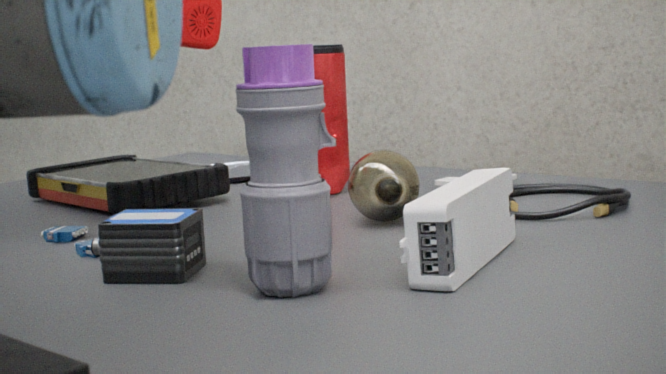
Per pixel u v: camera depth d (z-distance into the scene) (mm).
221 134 1535
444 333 532
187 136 1589
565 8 1123
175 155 1461
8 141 1955
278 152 603
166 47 356
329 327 554
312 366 489
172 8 364
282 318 577
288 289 616
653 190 953
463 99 1234
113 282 679
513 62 1179
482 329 535
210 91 1537
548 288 612
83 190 982
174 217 686
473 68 1217
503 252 719
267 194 603
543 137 1167
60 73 312
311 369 484
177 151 1611
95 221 931
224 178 1001
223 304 613
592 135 1125
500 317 556
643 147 1085
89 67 310
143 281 675
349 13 1333
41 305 628
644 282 613
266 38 1441
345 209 933
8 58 310
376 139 1335
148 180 938
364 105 1340
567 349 493
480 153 1229
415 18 1263
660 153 1073
